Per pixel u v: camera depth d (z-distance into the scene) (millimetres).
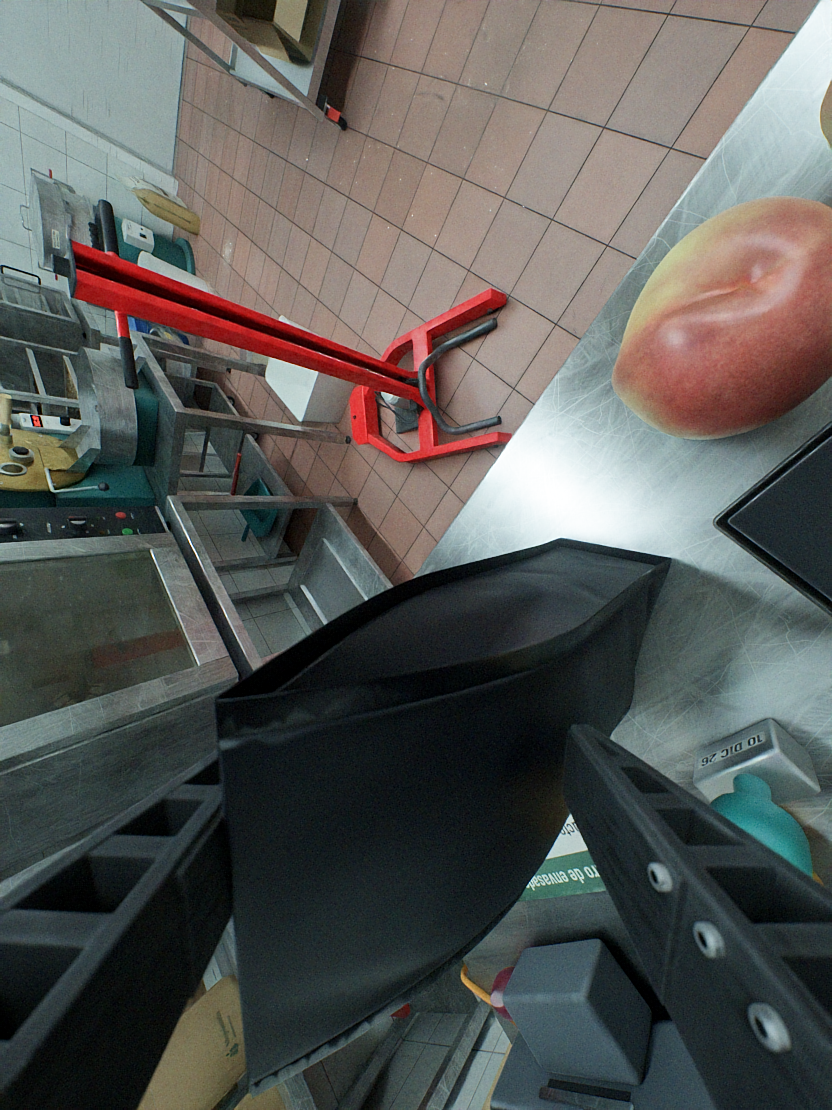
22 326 1716
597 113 890
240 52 1570
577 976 238
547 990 245
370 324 1500
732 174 163
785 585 172
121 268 608
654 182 839
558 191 974
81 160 2214
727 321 119
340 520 1535
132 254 2299
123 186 2391
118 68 2116
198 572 1045
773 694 181
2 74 1914
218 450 2377
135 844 51
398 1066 928
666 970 50
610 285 928
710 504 187
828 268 107
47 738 612
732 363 122
